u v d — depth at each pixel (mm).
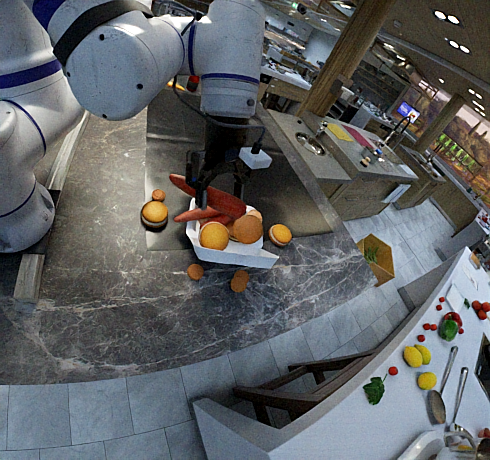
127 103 185
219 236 529
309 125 2059
